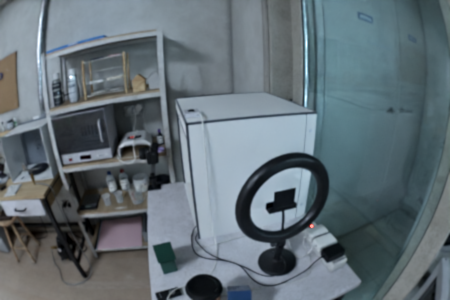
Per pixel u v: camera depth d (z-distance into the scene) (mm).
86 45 1020
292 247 718
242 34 1346
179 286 586
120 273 1402
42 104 1264
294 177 784
